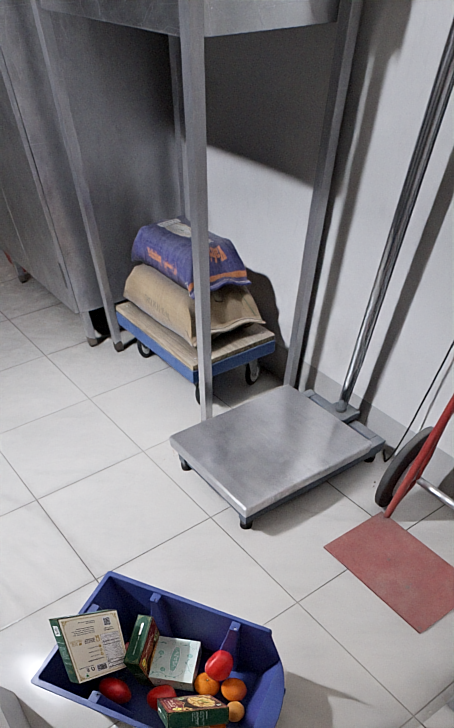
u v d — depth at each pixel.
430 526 0.890
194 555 0.856
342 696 0.699
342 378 0.998
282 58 0.717
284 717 0.681
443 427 0.665
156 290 0.967
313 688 0.706
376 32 0.597
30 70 0.793
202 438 0.904
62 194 0.957
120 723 0.679
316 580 0.821
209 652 0.724
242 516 0.856
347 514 0.910
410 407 0.891
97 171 0.961
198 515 0.913
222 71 0.817
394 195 0.693
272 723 0.572
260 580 0.822
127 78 0.875
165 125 0.968
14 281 1.513
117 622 0.585
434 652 0.739
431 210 0.663
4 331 1.330
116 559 0.853
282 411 0.951
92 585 0.820
